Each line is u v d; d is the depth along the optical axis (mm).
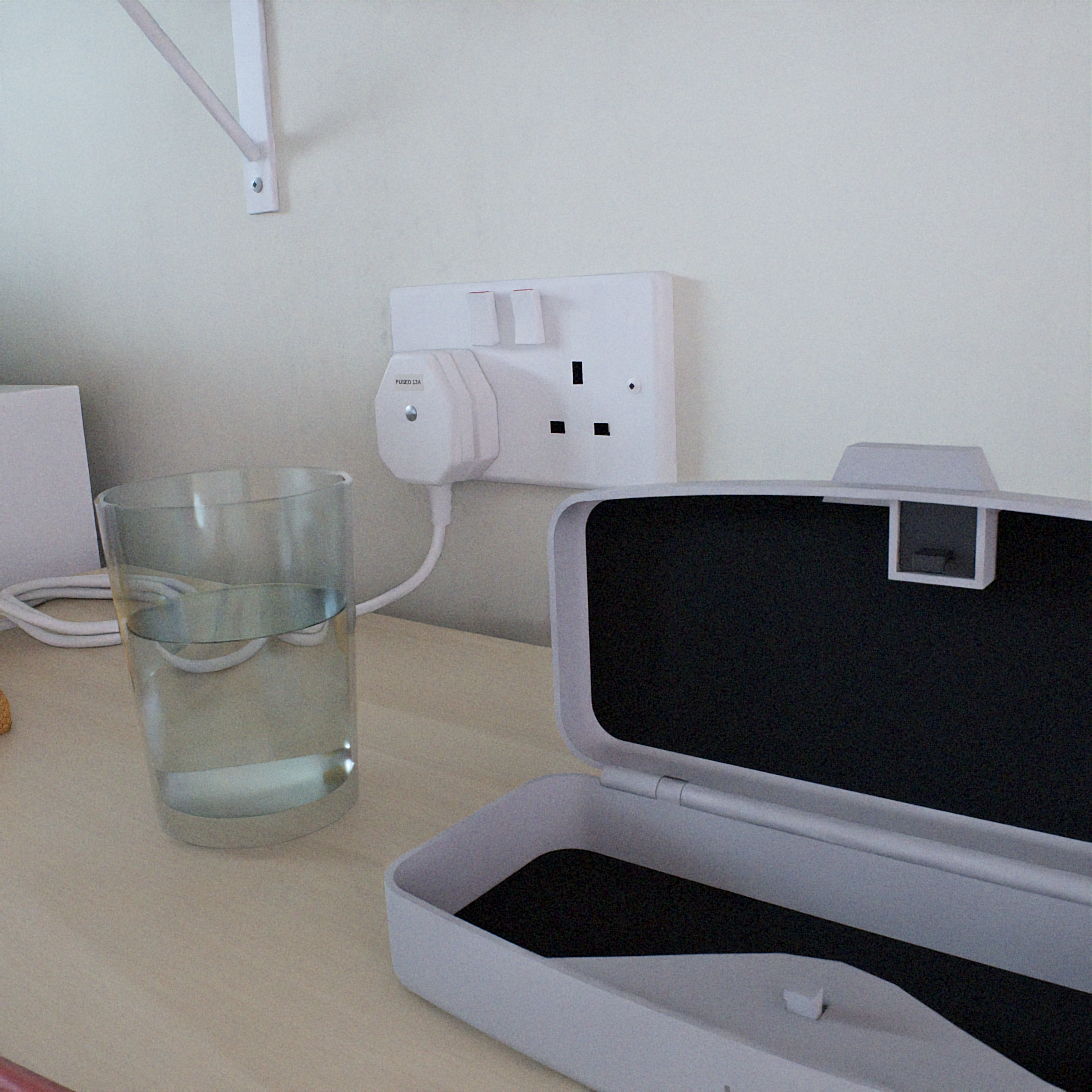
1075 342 343
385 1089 196
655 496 255
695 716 260
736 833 243
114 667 444
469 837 245
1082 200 334
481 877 250
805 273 394
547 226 459
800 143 386
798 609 239
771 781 250
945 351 369
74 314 695
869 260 379
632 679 269
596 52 429
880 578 227
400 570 553
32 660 457
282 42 535
